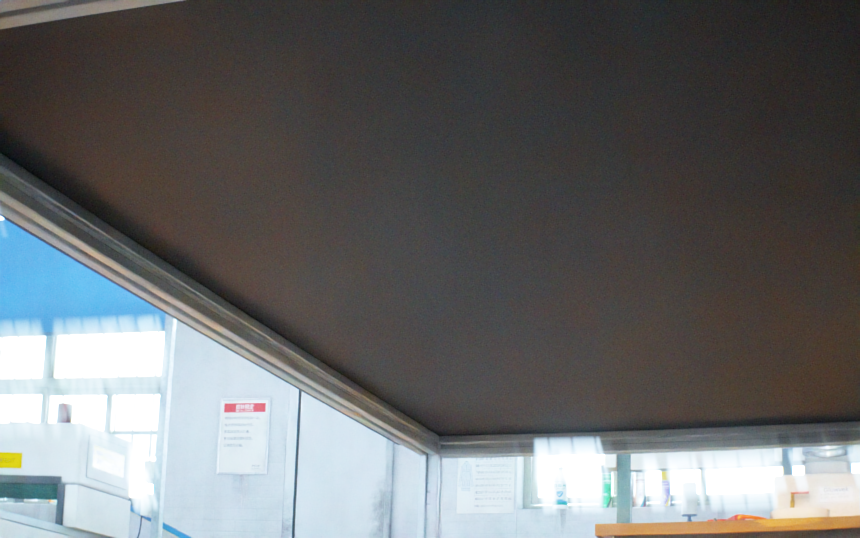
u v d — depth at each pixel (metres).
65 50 1.054
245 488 7.589
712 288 1.615
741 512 6.809
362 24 1.004
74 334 8.226
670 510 6.915
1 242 8.577
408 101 1.135
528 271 1.575
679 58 1.037
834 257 1.486
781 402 2.226
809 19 0.962
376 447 7.320
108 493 4.286
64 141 1.237
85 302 8.272
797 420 2.371
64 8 0.908
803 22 0.967
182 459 7.743
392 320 1.799
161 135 1.219
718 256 1.498
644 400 2.232
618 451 2.484
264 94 1.129
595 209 1.369
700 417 2.358
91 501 4.171
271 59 1.065
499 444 2.556
